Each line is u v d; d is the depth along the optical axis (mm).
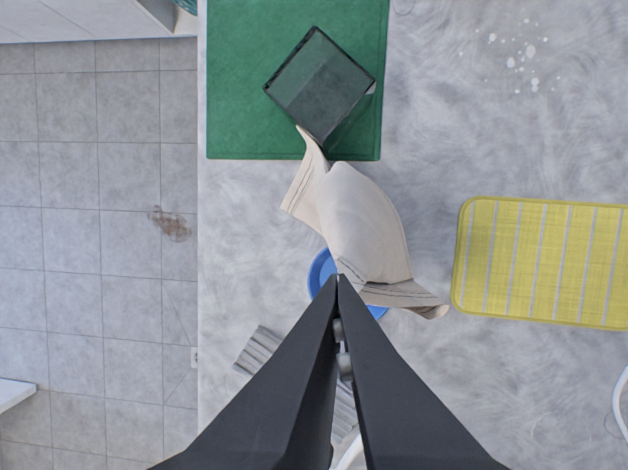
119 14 1046
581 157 342
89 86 1379
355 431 403
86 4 996
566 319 355
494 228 357
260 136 385
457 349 377
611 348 354
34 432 1578
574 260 349
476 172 357
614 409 355
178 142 1345
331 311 81
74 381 1520
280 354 68
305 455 58
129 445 1509
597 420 362
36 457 1590
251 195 395
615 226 340
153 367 1455
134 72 1345
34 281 1502
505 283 360
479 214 358
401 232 304
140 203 1394
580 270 349
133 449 1508
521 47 340
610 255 343
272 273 400
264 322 407
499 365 372
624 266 342
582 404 363
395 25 355
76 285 1473
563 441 370
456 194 362
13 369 1563
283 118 379
